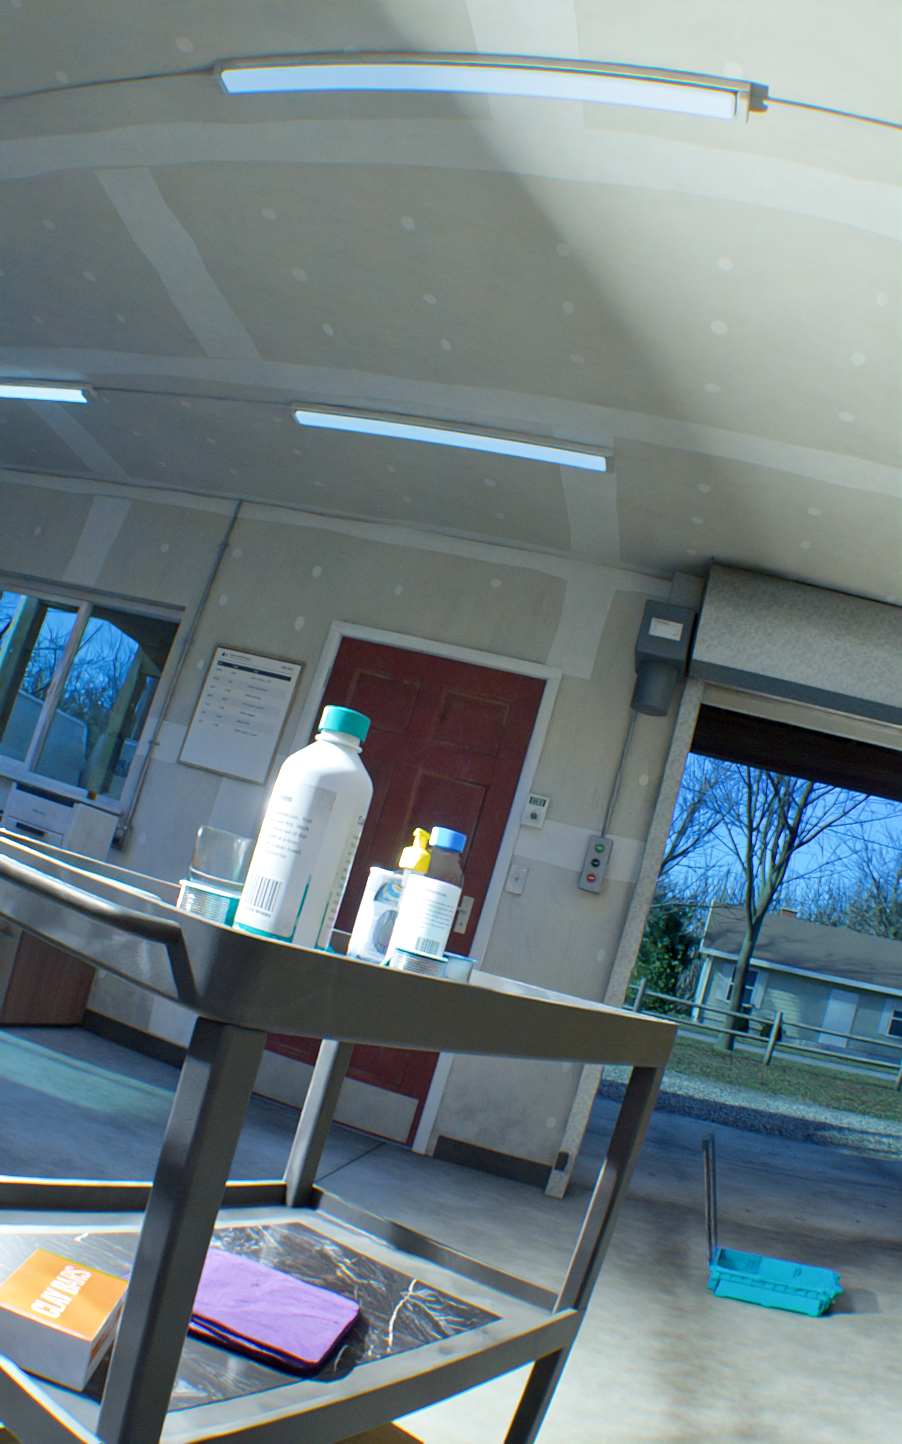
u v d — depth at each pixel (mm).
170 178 2396
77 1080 3230
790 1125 8046
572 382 2999
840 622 3703
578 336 2746
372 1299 930
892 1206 4630
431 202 2311
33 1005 3750
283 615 4528
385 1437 913
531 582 4377
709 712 5968
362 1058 3972
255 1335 731
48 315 3299
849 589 3811
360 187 2308
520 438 3399
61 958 3911
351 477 4153
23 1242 775
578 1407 1644
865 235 1960
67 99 2087
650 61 1660
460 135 2035
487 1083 3863
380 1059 3960
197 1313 740
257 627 4535
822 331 2367
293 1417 575
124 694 8551
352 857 713
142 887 978
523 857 4078
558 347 2830
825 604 3731
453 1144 3814
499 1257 2628
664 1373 1905
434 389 3268
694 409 2942
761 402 2787
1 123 2202
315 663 4442
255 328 3136
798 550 3637
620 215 2179
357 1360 760
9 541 4924
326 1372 717
